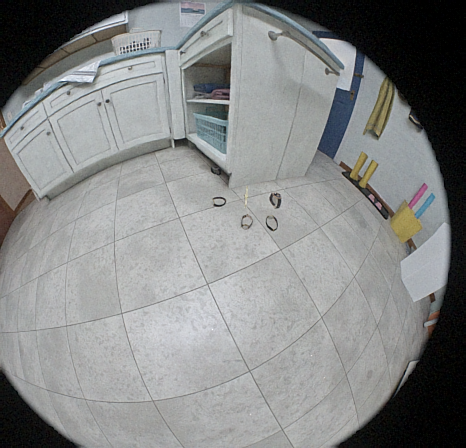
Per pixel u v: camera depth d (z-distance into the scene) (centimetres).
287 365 26.8
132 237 53.1
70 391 14.3
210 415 19.0
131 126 73.5
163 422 16.3
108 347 29.5
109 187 76.3
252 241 51.5
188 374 27.4
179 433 14.0
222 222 56.7
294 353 28.7
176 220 57.6
